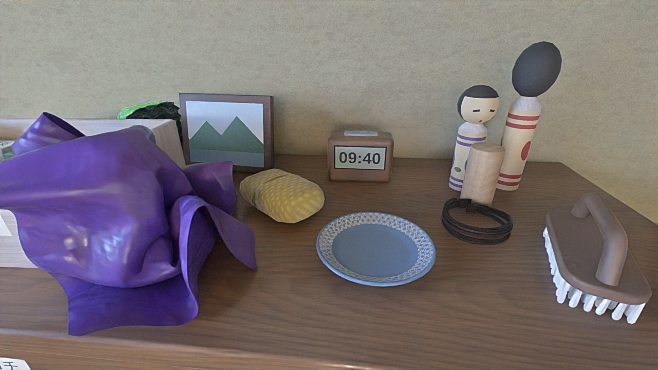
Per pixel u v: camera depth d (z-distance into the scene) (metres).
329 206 0.414
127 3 0.523
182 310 0.256
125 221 0.255
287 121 0.581
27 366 0.269
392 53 0.509
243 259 0.288
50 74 0.595
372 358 0.219
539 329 0.240
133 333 0.240
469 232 0.334
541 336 0.234
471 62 0.502
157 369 0.250
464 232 0.336
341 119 0.567
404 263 0.297
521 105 0.404
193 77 0.565
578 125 0.525
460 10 0.472
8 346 0.252
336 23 0.500
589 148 0.540
